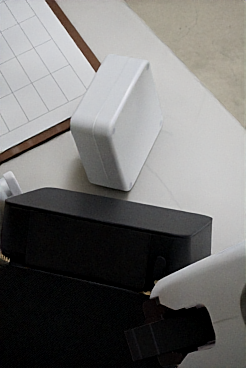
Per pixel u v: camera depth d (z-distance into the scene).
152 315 0.386
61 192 0.524
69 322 0.465
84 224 0.460
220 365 0.270
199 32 1.877
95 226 0.458
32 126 0.614
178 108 0.603
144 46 0.649
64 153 0.598
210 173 0.562
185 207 0.550
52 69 0.647
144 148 0.570
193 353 0.282
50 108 0.622
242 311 0.257
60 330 0.468
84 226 0.461
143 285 0.452
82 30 0.675
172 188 0.561
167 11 1.940
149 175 0.571
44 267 0.471
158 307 0.380
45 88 0.636
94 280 0.461
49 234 0.468
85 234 0.461
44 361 0.473
